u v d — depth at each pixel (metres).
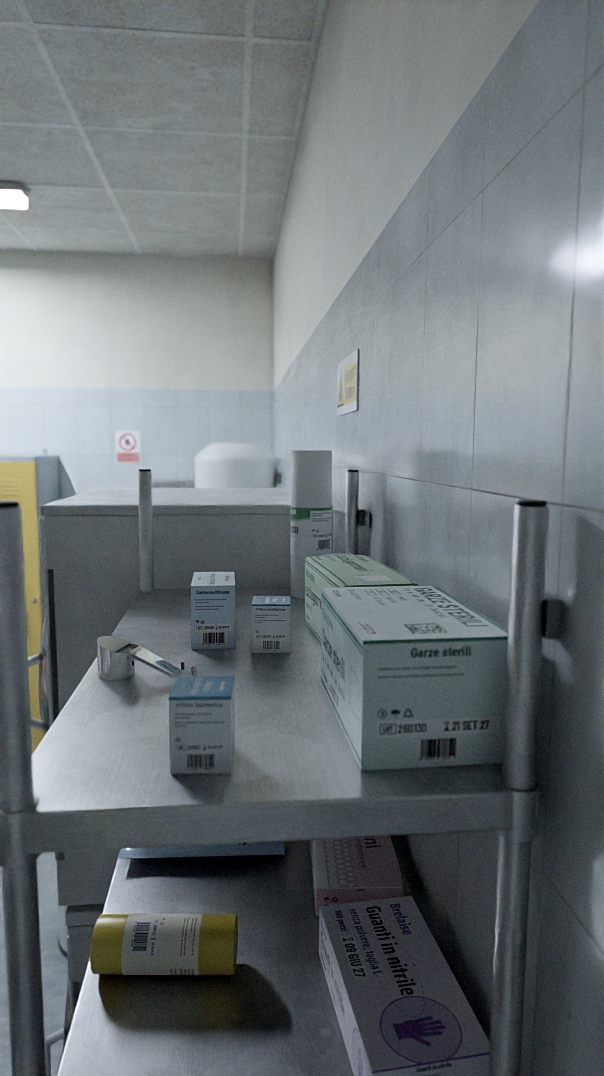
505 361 0.627
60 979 2.376
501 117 0.633
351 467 1.447
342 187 1.557
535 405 0.565
